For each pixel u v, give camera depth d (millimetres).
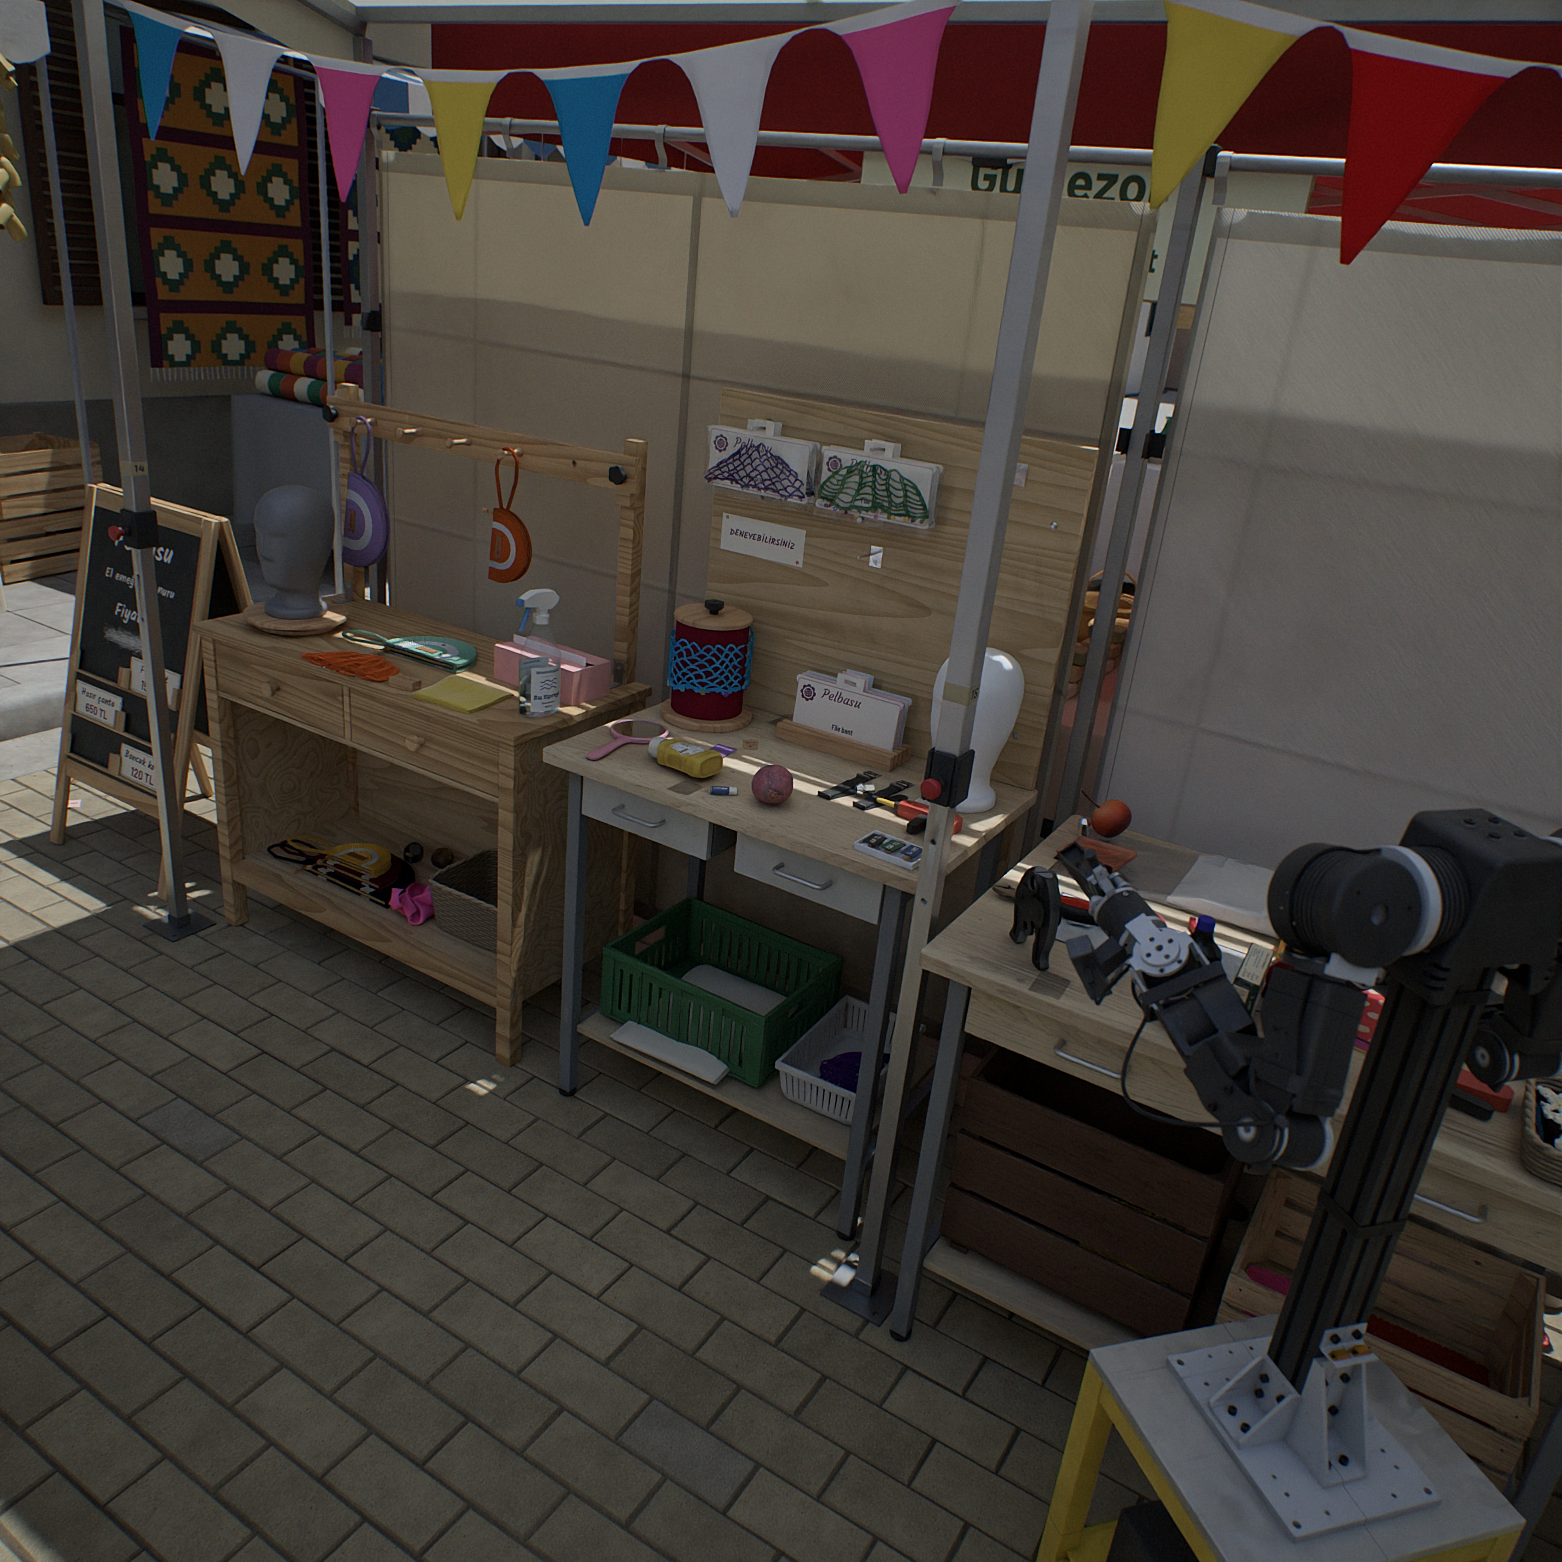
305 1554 1686
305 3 2714
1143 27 2195
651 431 2735
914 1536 1794
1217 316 2070
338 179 2120
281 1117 2491
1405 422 1968
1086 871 1417
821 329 2454
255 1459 1812
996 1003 1826
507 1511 1771
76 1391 1885
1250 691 2213
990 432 1636
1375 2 1828
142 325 6062
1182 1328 1895
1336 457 2034
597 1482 1825
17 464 5069
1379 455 2001
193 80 5650
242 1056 2658
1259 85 2131
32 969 2877
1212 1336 1573
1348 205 1360
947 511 2314
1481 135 1984
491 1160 2435
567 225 2701
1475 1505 1383
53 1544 1666
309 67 6421
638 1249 2255
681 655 2495
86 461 4268
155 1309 2032
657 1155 2494
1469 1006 1230
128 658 3215
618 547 2875
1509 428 1897
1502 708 2010
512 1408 1926
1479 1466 1696
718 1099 2677
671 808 2253
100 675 3278
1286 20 1343
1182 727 2295
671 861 3061
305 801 3226
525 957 2664
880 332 2391
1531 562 1932
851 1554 1760
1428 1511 1371
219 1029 2737
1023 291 1563
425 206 2896
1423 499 1986
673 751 2286
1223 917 2016
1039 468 2199
